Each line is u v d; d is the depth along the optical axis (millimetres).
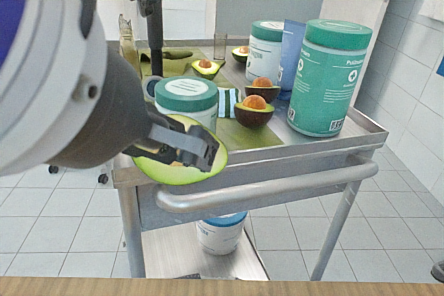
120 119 158
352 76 470
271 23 692
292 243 1400
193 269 1098
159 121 191
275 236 1427
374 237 1467
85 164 167
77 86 112
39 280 401
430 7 1695
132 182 402
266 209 1570
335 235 660
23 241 1304
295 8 4129
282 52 613
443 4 1606
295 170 530
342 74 462
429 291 429
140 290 399
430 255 1402
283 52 610
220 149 302
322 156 497
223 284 415
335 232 656
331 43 441
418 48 1910
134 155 208
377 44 2345
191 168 291
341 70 458
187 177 289
